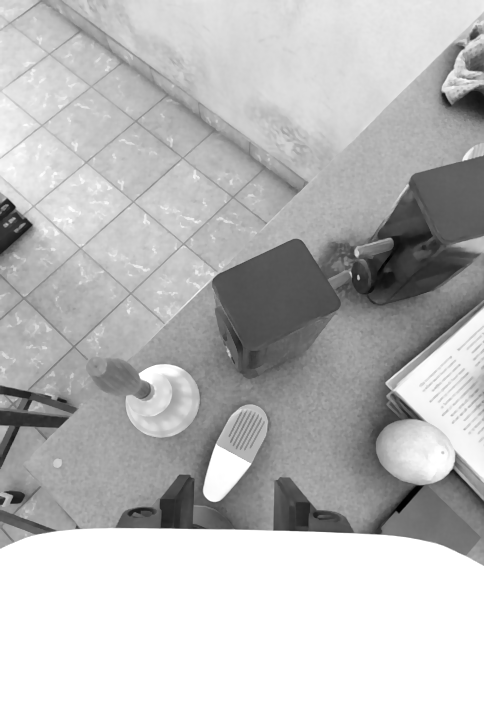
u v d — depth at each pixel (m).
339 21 0.834
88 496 0.312
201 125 1.484
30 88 1.538
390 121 0.403
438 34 0.722
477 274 0.358
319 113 1.067
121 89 1.532
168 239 1.361
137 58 1.484
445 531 0.289
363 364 0.337
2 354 1.260
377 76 0.868
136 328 1.279
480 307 0.330
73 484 0.314
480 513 0.306
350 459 0.317
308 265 0.223
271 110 1.192
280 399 0.330
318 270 0.222
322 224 0.373
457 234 0.226
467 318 0.328
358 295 0.354
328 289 0.219
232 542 0.057
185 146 1.461
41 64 1.569
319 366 0.337
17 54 1.583
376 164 0.389
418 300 0.352
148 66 1.473
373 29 0.797
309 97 1.049
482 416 0.291
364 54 0.850
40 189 1.419
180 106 1.508
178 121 1.490
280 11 0.914
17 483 1.158
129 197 1.406
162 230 1.370
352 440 0.321
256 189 1.410
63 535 0.062
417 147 0.394
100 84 1.540
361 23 0.805
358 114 0.980
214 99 1.352
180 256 1.344
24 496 1.125
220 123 1.423
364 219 0.374
